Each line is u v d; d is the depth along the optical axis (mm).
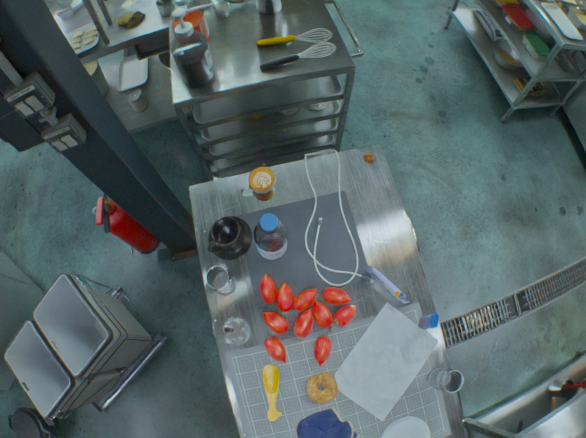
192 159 1990
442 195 1926
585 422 929
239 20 1168
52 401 1155
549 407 1371
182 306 1731
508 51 2031
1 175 1983
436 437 913
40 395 1113
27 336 1184
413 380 976
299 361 999
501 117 2115
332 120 1520
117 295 1740
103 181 985
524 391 1562
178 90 1062
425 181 1952
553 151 2045
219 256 1091
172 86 1069
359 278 1077
